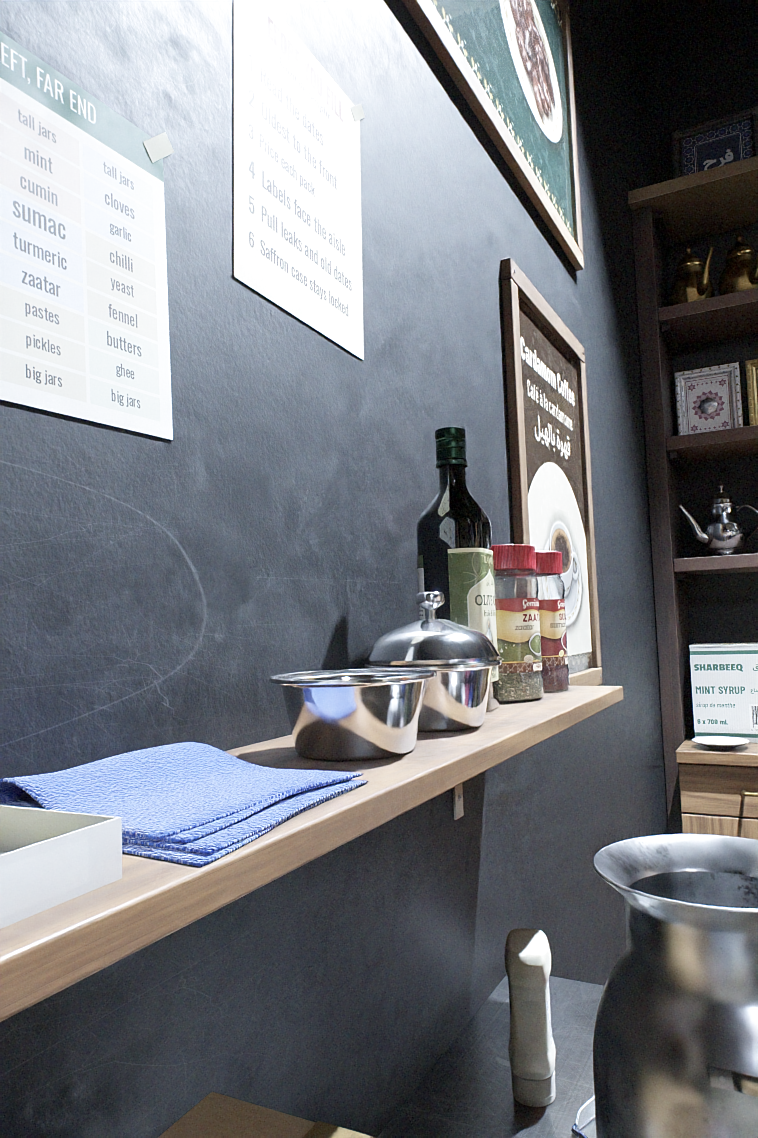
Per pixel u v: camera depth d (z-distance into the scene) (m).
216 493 0.601
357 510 0.796
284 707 0.662
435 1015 0.881
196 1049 0.544
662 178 2.795
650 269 2.477
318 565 0.724
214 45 0.635
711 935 0.445
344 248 0.805
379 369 0.860
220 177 0.631
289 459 0.692
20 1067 0.424
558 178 1.637
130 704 0.510
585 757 1.553
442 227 1.054
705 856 0.556
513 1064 0.742
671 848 0.563
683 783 2.207
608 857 0.537
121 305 0.524
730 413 2.537
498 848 1.091
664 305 2.635
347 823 0.391
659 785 2.304
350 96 0.841
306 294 0.733
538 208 1.481
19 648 0.440
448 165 1.089
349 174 0.825
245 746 0.605
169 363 0.562
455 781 0.514
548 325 1.468
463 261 1.117
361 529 0.801
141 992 0.503
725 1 2.723
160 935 0.275
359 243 0.835
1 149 0.449
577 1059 0.822
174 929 0.282
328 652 0.729
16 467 0.446
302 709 0.529
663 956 0.462
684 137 2.740
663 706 2.400
